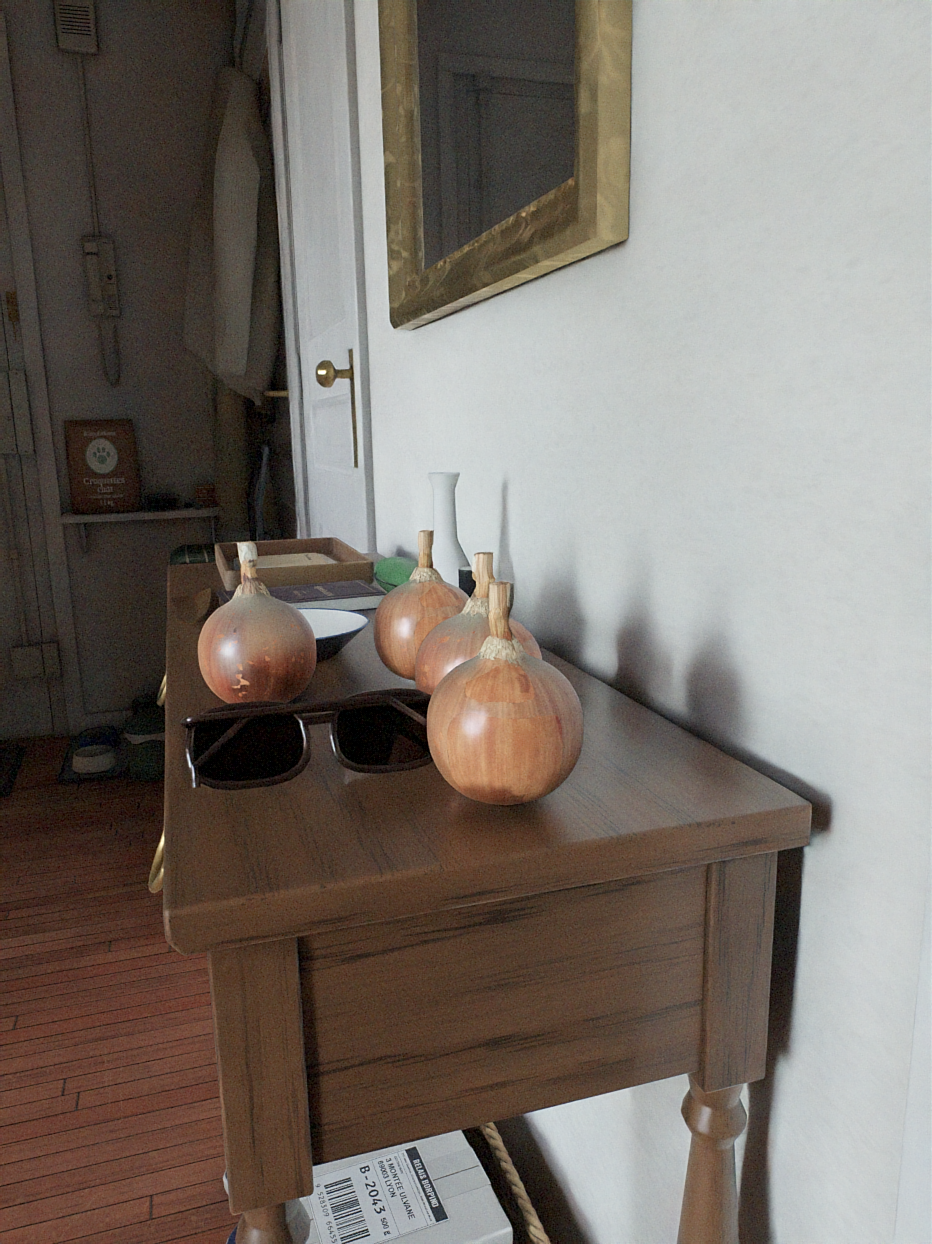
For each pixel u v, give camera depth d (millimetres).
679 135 542
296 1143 417
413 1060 431
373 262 1326
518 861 401
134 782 2653
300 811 449
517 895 405
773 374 477
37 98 2694
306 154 1826
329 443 1856
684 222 545
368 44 1245
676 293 560
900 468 399
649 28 564
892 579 409
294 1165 419
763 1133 546
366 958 413
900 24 379
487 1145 936
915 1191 405
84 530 2959
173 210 2856
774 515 486
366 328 1402
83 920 1907
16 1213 1192
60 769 2737
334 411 1800
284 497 2666
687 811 439
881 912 434
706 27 507
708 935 465
